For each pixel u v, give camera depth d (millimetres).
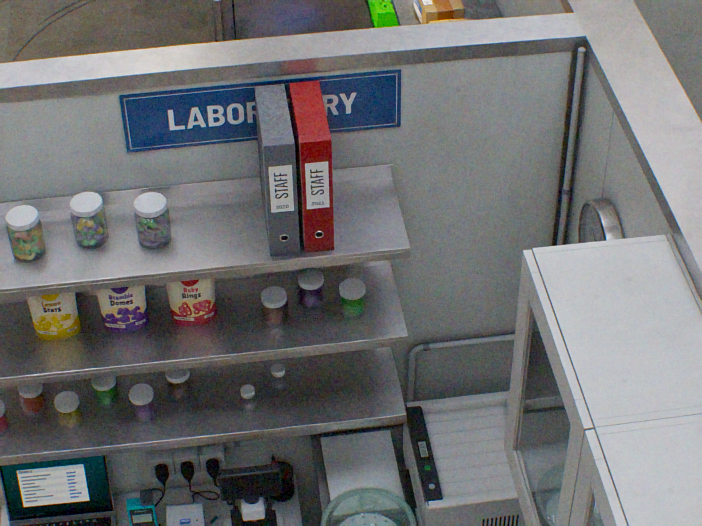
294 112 3183
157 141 3356
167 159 3400
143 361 3469
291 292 3652
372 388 3799
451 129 3460
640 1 4699
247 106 3325
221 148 3401
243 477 3705
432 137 3469
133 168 3404
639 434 2441
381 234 3362
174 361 3473
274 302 3498
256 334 3537
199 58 3261
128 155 3375
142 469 4160
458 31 3335
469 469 3805
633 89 3146
